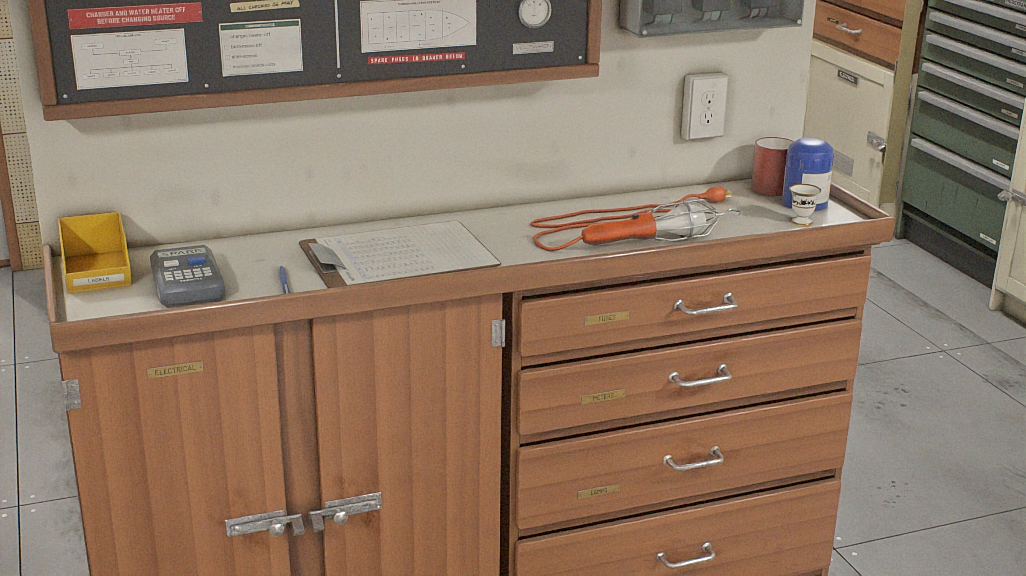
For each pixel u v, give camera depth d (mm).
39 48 1988
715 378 2381
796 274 2401
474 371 2244
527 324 2244
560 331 2272
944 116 4357
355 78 2184
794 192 2378
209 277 2050
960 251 4438
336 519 2223
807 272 2408
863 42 4659
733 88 2553
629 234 2280
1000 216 4158
